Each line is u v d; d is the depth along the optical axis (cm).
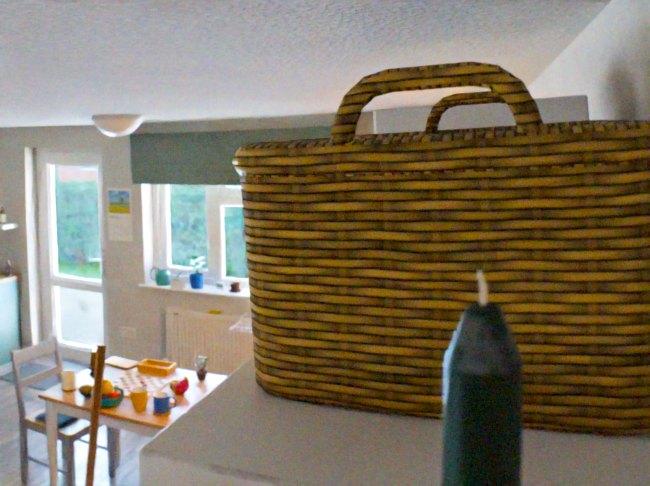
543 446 19.9
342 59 106.2
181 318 455.7
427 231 24.3
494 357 10.2
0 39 75.1
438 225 24.1
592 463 18.2
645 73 48.7
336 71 126.9
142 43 81.7
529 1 60.1
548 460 18.9
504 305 22.3
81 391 293.0
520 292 22.1
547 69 137.9
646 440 19.1
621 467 17.7
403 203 24.9
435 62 116.6
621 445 19.1
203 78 132.6
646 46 47.7
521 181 22.5
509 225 22.6
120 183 512.1
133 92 167.0
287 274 27.3
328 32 77.0
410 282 24.4
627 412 19.5
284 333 27.0
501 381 10.0
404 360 24.1
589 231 21.0
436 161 24.1
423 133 50.0
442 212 24.0
